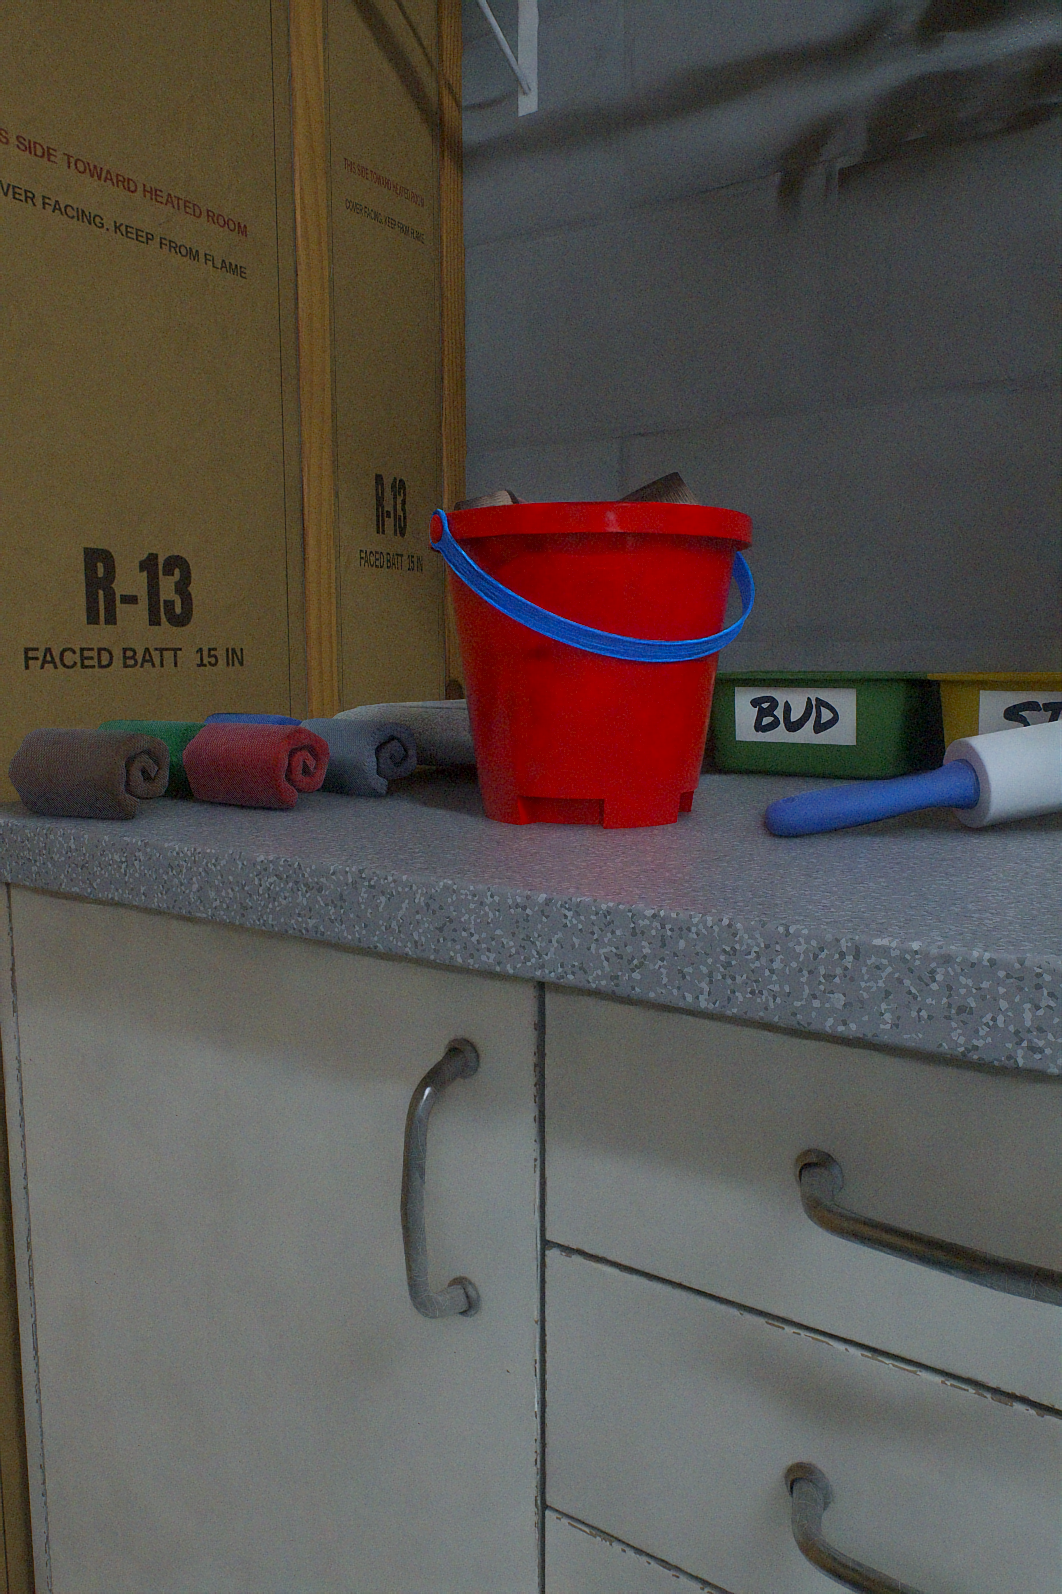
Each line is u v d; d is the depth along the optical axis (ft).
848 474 3.366
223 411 3.218
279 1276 2.232
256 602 3.366
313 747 2.529
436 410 3.995
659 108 3.572
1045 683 2.730
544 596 2.120
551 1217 1.849
